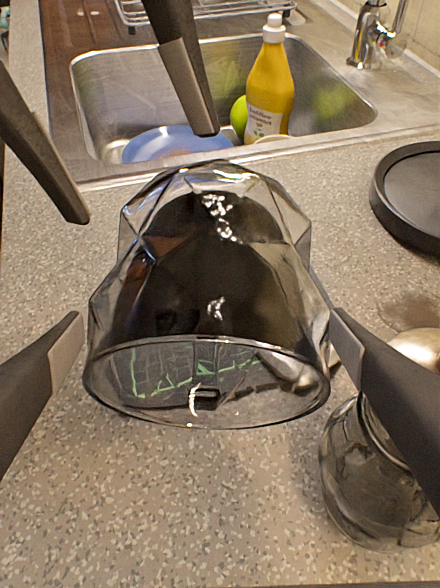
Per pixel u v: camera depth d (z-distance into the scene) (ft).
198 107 0.584
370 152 1.818
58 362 0.450
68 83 2.215
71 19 2.867
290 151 1.799
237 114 2.660
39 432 1.039
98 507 0.932
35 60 2.416
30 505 0.935
